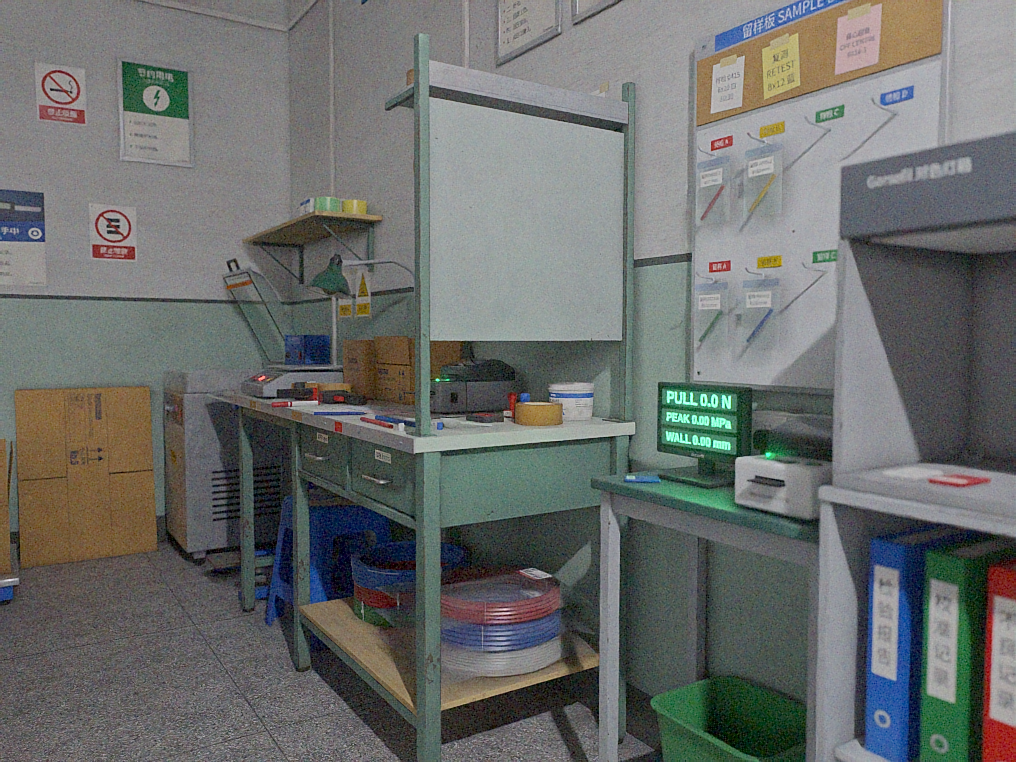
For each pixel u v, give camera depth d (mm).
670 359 1859
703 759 1431
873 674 1096
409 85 1637
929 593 1027
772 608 1631
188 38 3889
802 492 1226
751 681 1682
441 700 1754
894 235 1036
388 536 2729
